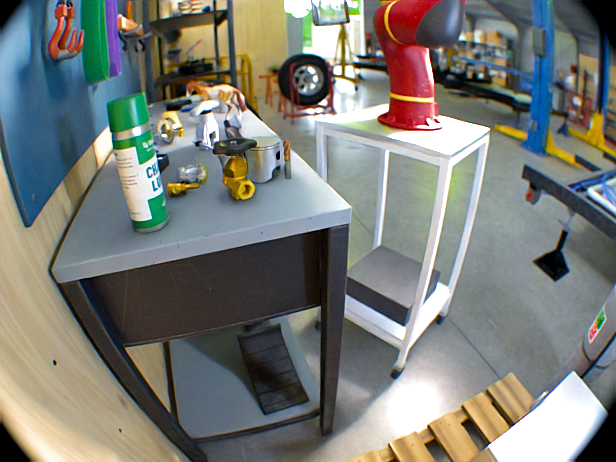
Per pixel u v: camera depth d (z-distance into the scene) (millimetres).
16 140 322
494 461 470
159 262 470
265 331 1043
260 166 614
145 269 511
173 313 573
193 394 968
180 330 599
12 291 290
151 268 514
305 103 4509
